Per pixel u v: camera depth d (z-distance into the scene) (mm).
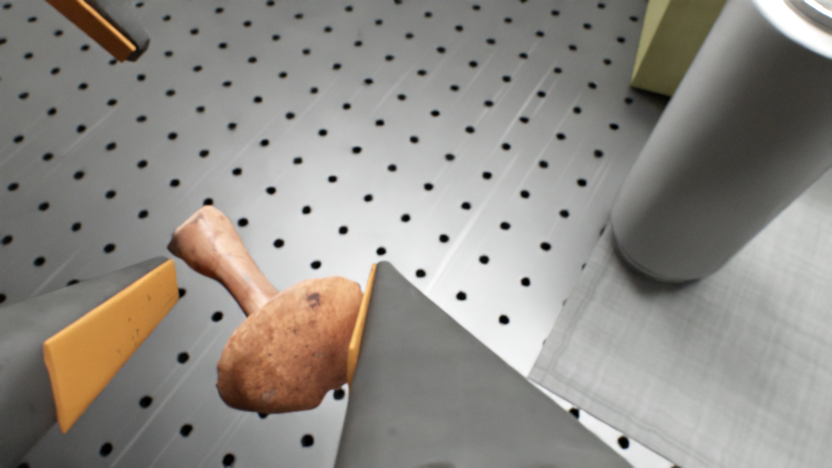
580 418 273
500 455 64
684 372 284
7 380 85
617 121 363
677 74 356
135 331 120
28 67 373
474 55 388
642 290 305
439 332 97
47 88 365
